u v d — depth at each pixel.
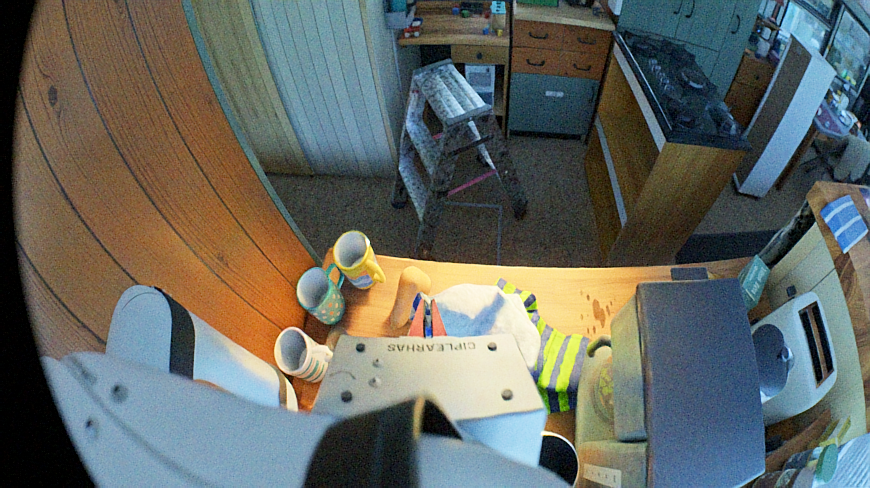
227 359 0.162
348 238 0.591
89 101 0.083
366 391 0.118
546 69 1.823
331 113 1.620
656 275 0.643
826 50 1.656
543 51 1.743
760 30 1.752
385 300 0.595
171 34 0.203
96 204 0.101
